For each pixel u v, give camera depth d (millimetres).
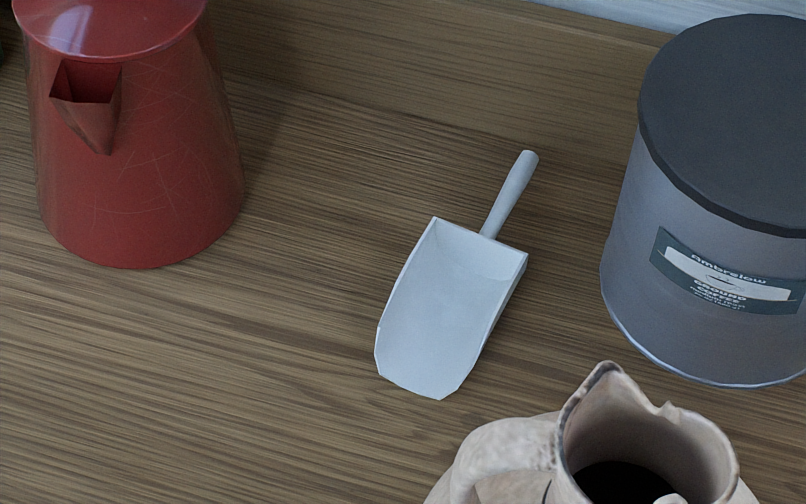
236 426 799
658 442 566
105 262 853
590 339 849
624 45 854
